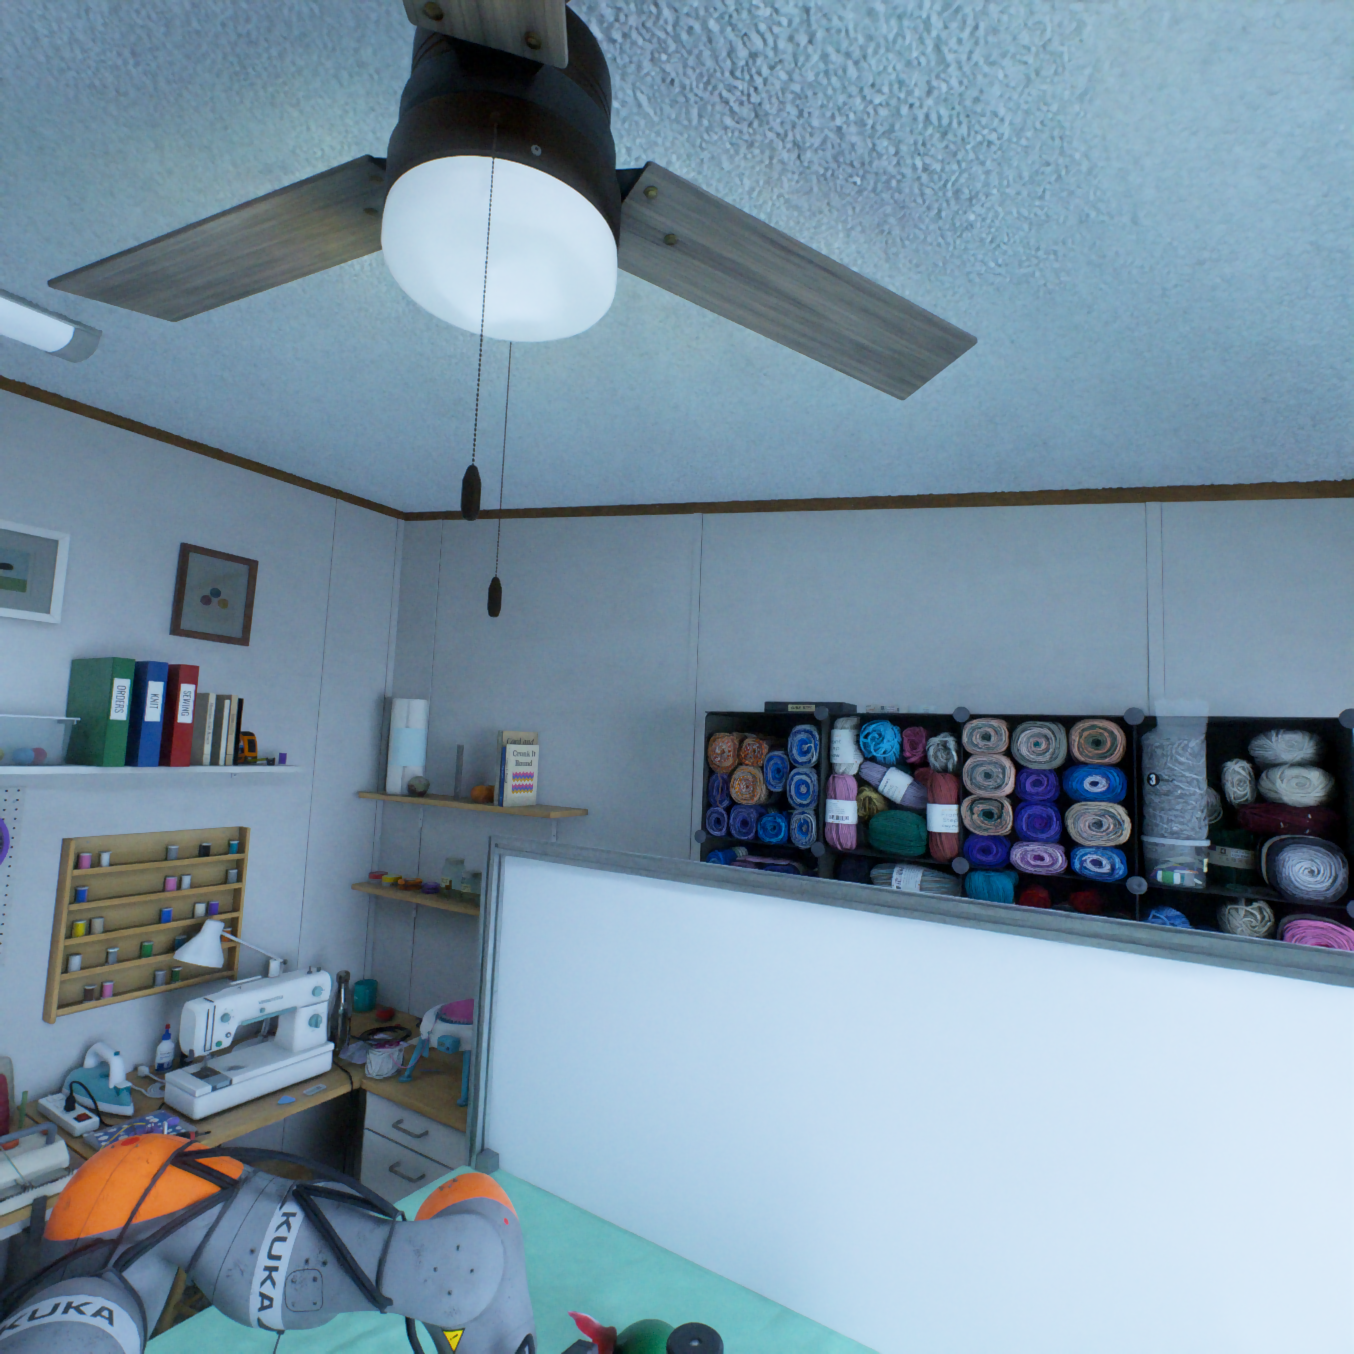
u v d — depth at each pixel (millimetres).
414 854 2910
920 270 1039
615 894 1672
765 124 816
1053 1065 1177
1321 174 784
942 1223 1242
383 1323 1298
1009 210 899
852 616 2080
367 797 2805
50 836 2119
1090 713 1753
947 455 1704
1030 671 1829
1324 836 1272
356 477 2652
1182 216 869
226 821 2524
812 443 1748
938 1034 1274
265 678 2643
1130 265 967
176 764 2142
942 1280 1234
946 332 848
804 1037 1402
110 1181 827
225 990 2148
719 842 1913
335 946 2854
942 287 1070
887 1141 1303
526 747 2532
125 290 806
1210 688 1637
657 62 754
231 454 2548
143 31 806
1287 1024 1030
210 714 2299
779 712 1761
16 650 2062
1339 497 1552
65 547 2135
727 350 1341
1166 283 993
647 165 622
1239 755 1535
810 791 1699
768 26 702
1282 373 1175
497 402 1749
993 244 965
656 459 2008
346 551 2919
